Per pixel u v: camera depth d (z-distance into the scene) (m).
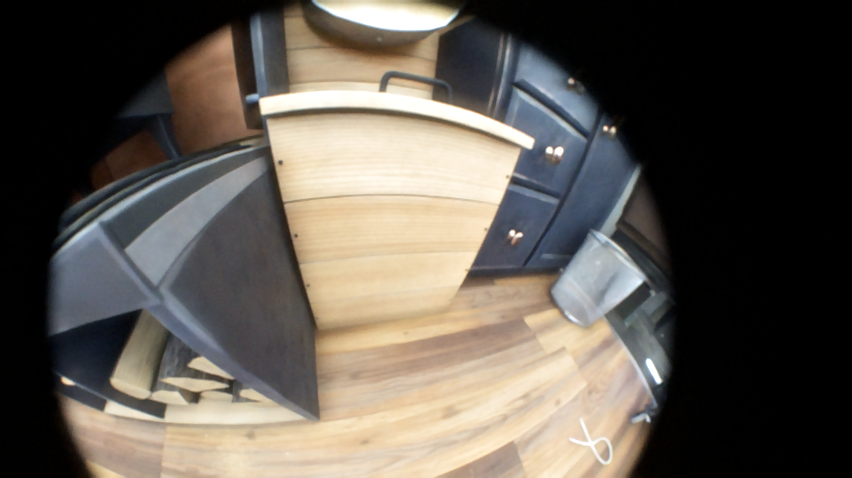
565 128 0.181
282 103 0.118
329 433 0.322
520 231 0.414
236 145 0.293
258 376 0.126
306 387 0.278
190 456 0.256
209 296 0.082
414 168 0.213
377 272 0.356
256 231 0.152
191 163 0.154
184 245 0.063
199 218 0.073
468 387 0.379
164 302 0.053
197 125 0.260
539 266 0.562
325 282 0.351
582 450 0.237
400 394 0.374
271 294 0.183
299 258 0.297
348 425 0.333
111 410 0.227
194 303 0.070
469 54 0.164
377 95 0.127
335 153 0.185
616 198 0.303
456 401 0.360
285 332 0.216
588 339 0.447
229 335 0.097
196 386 0.226
